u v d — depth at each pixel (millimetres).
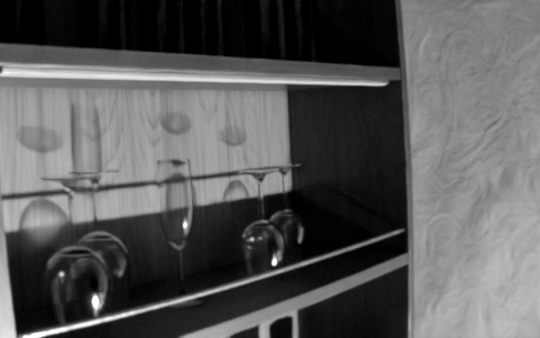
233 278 1163
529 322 1304
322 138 1415
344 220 1374
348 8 1379
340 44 1391
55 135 1039
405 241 1280
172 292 1074
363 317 1334
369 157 1341
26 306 963
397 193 1297
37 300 979
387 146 1315
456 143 1447
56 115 1043
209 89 1277
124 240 1119
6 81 875
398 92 1302
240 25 1385
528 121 1336
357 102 1362
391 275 1297
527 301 1312
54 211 1023
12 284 950
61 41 1062
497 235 1371
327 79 1141
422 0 1508
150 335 830
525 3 1344
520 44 1352
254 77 1001
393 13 1311
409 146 1299
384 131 1320
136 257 1134
